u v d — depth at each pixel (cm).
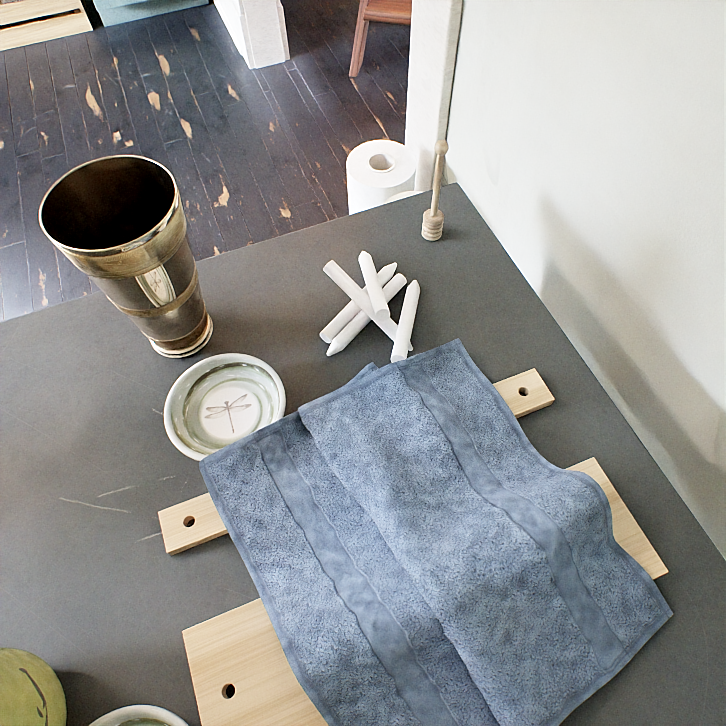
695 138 41.7
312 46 223.8
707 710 34.6
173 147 193.8
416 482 39.4
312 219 174.8
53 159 191.8
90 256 34.6
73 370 48.2
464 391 44.8
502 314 50.3
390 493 38.4
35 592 39.0
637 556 38.2
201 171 187.2
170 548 39.3
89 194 39.7
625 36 44.6
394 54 219.8
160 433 45.0
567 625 34.9
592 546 37.2
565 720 34.5
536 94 57.8
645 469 42.6
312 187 182.1
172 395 44.1
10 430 45.4
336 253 54.4
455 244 54.7
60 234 37.8
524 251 70.8
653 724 34.3
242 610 37.0
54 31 228.3
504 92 63.1
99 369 48.2
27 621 38.0
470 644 32.8
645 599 36.7
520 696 33.2
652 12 41.5
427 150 84.3
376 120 199.2
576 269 61.5
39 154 193.4
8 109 206.7
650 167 46.7
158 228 35.2
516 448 42.5
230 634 36.3
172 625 37.7
